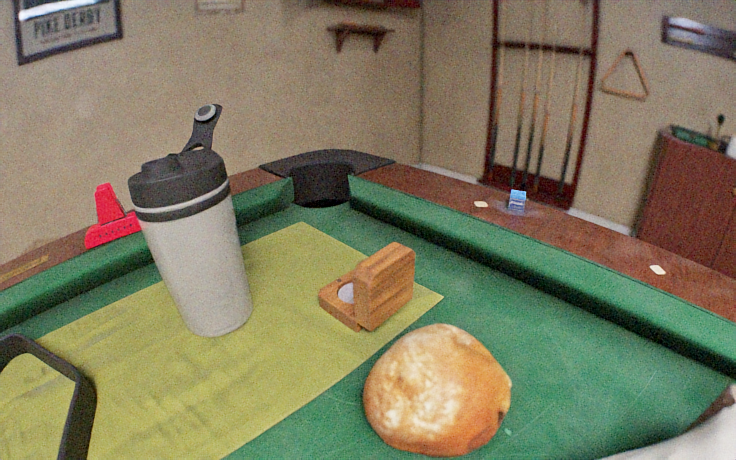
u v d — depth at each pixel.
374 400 0.193
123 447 0.173
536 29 1.790
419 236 0.449
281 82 1.792
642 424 0.173
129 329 0.286
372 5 1.934
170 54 1.295
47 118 0.975
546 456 0.173
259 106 1.754
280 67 1.749
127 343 0.269
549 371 0.238
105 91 1.139
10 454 0.129
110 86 1.147
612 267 0.290
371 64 2.211
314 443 0.198
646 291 0.251
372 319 0.269
